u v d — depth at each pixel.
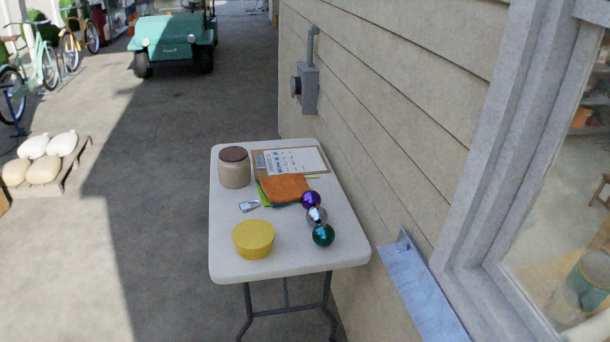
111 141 2.952
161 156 2.766
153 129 3.177
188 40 4.108
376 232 1.061
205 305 1.604
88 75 4.632
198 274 1.767
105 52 5.808
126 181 2.443
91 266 1.736
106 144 2.902
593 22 0.346
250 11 10.100
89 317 1.463
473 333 0.575
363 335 1.251
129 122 3.295
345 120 1.263
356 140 1.188
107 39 6.135
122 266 1.763
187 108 3.620
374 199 1.052
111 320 1.468
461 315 0.614
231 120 3.394
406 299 0.730
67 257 1.768
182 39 4.096
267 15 9.491
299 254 0.983
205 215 2.178
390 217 0.949
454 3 0.585
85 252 1.818
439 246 0.690
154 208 2.204
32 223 1.969
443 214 0.693
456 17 0.584
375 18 0.919
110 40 6.717
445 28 0.619
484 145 0.533
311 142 1.559
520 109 0.471
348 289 1.416
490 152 0.521
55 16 8.016
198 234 2.026
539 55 0.421
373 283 1.104
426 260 0.769
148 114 3.467
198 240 1.984
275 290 1.711
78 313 1.471
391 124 0.897
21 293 1.507
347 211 1.157
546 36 0.403
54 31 6.264
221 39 6.592
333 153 1.470
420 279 0.760
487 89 0.533
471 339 0.581
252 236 0.955
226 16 9.245
